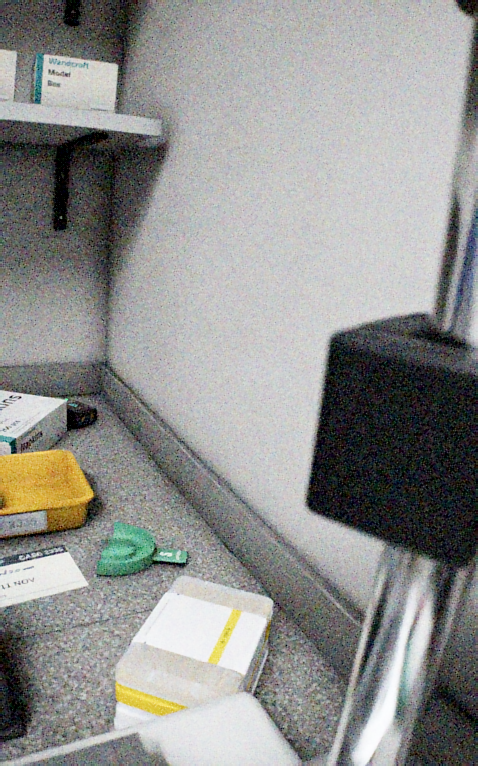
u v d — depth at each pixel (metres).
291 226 0.472
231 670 0.358
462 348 0.109
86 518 0.597
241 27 0.521
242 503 0.568
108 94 0.679
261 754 0.248
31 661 0.403
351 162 0.398
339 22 0.393
